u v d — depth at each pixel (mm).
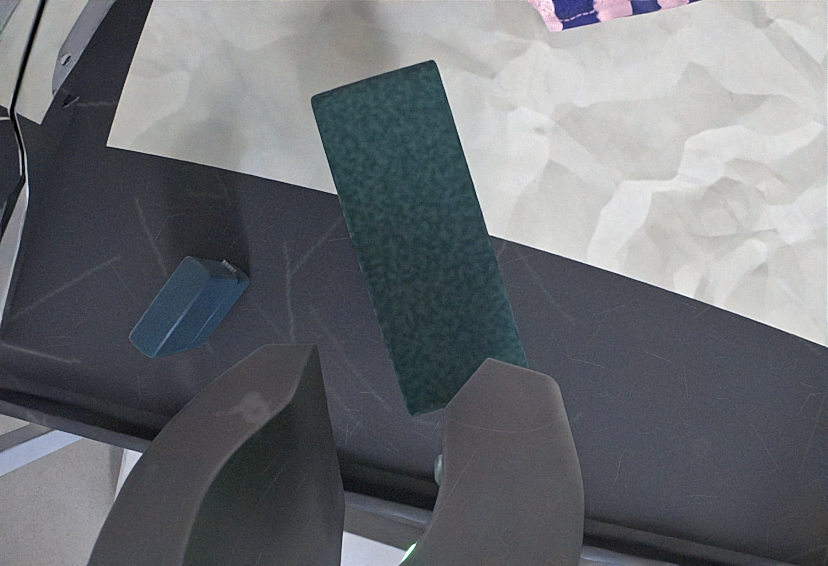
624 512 312
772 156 286
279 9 239
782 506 325
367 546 820
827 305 306
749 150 284
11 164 205
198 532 103
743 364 306
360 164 170
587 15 249
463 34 254
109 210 246
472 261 181
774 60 276
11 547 1039
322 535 161
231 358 269
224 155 250
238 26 238
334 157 169
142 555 95
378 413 285
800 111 283
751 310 301
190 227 254
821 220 296
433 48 254
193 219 254
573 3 244
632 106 272
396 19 249
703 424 309
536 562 103
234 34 238
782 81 279
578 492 117
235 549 120
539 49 261
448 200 177
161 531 99
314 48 246
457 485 113
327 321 273
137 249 252
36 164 219
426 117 170
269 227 260
